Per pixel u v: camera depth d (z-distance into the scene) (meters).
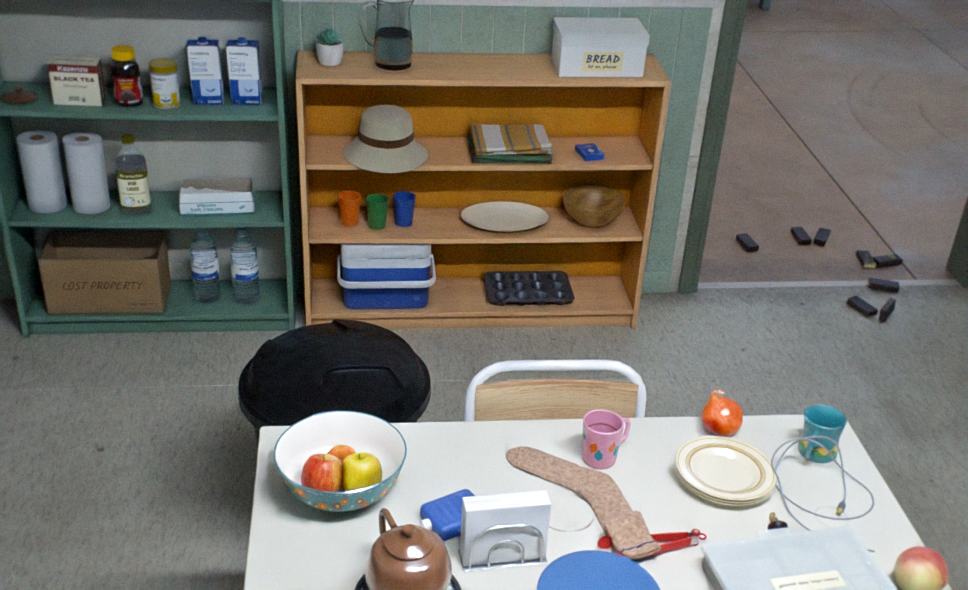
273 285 4.123
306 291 3.925
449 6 3.714
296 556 2.055
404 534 1.895
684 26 3.826
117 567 3.051
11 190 3.753
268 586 1.993
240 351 3.904
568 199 4.027
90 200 3.752
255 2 3.646
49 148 3.669
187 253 4.073
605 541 2.098
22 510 3.219
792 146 5.557
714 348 4.051
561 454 2.326
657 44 3.848
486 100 3.883
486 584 2.017
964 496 3.451
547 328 4.111
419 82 3.580
